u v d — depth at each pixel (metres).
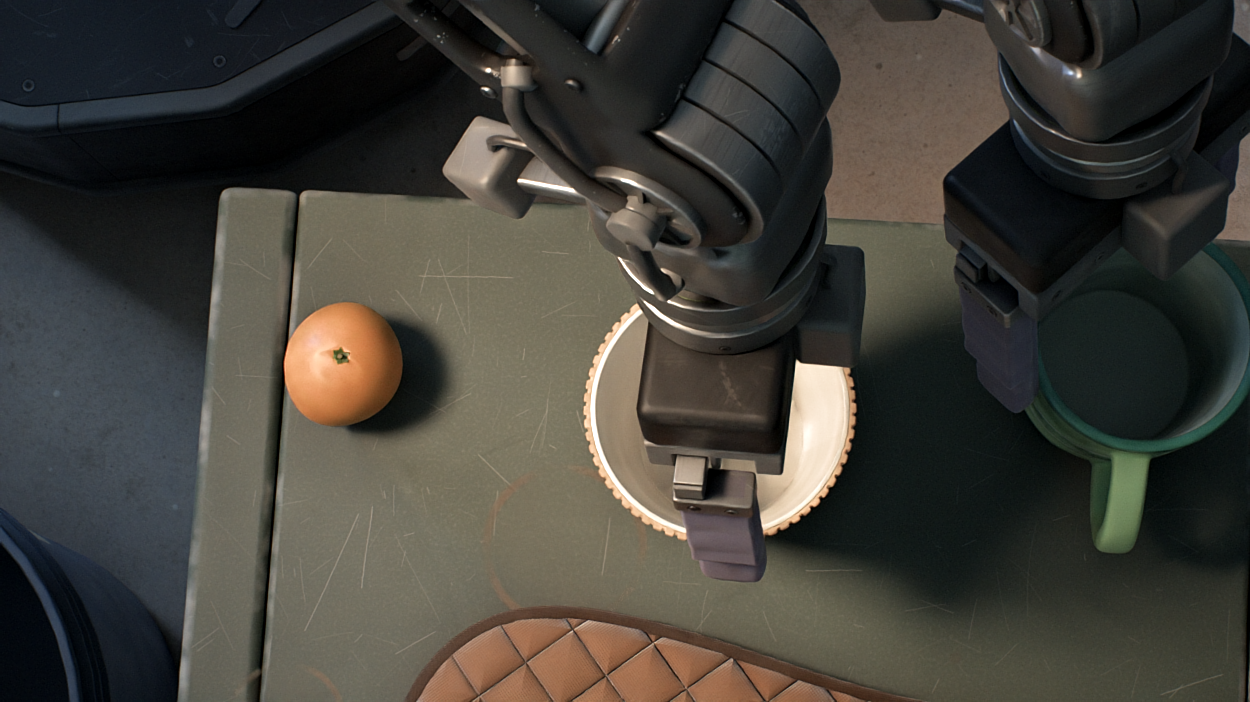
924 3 0.910
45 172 1.712
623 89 0.744
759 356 0.892
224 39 1.552
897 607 1.130
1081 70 0.823
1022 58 0.853
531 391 1.147
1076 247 0.914
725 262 0.811
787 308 0.880
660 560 1.136
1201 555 1.129
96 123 1.550
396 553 1.140
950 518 1.134
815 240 0.856
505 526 1.140
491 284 1.154
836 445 1.036
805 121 0.782
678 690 1.101
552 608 1.118
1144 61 0.829
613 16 0.746
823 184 0.844
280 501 1.145
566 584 1.136
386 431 1.147
